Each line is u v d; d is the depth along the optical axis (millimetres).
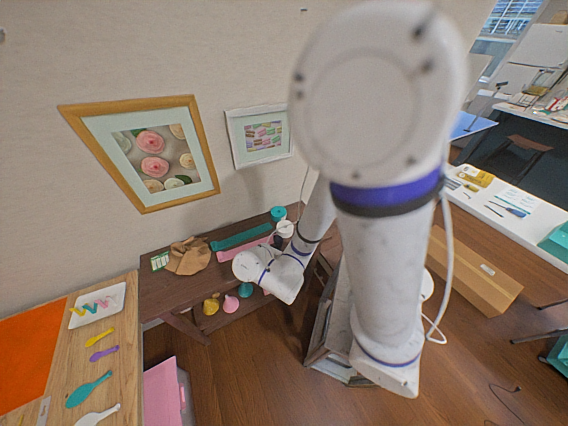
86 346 665
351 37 109
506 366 1296
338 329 712
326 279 1512
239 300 1326
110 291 795
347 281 844
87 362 637
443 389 1199
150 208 749
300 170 1038
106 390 593
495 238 2085
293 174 1033
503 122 2632
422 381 1221
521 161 2624
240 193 943
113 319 728
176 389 921
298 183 1101
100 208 680
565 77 3070
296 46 636
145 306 728
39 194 572
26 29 387
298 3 565
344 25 107
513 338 1415
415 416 1111
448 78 101
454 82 101
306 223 511
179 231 919
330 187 239
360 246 240
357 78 120
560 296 1658
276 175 978
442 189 199
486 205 1327
